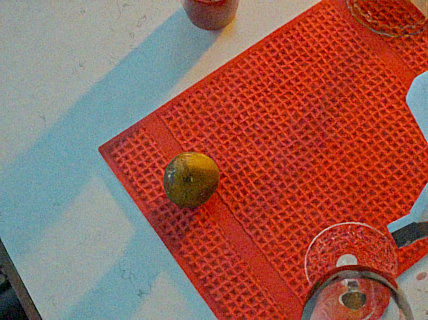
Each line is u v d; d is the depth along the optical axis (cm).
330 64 78.5
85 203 74.4
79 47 80.5
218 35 80.5
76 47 80.6
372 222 72.4
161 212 73.5
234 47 79.9
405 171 74.1
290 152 75.2
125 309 70.6
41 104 78.3
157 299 70.8
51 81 79.2
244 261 71.5
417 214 39.5
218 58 79.5
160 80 78.8
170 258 72.1
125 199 74.4
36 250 72.8
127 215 73.8
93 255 72.5
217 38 80.4
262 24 80.8
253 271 71.1
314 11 80.8
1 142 77.0
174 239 72.5
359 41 79.4
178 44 80.3
